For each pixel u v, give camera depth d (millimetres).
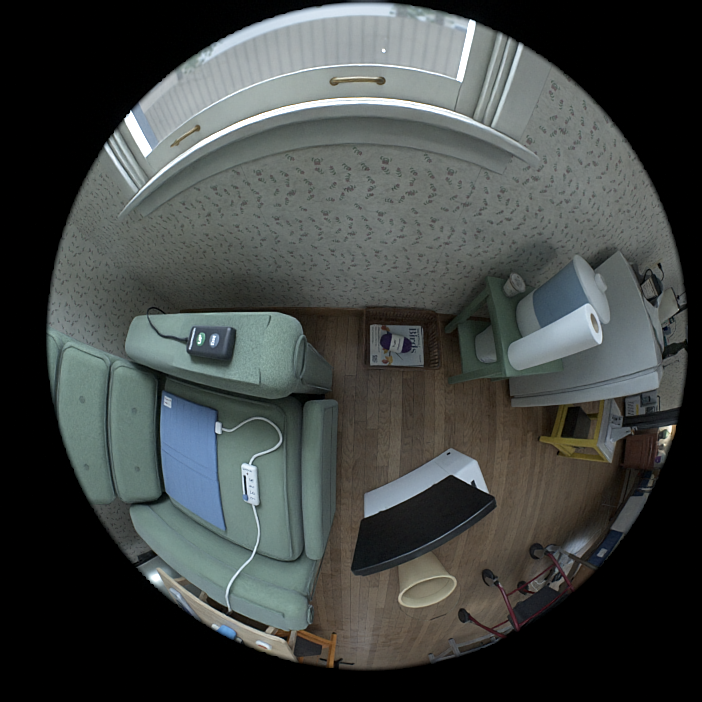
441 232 436
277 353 267
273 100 136
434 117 136
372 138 214
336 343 930
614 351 238
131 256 328
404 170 284
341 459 758
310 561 288
